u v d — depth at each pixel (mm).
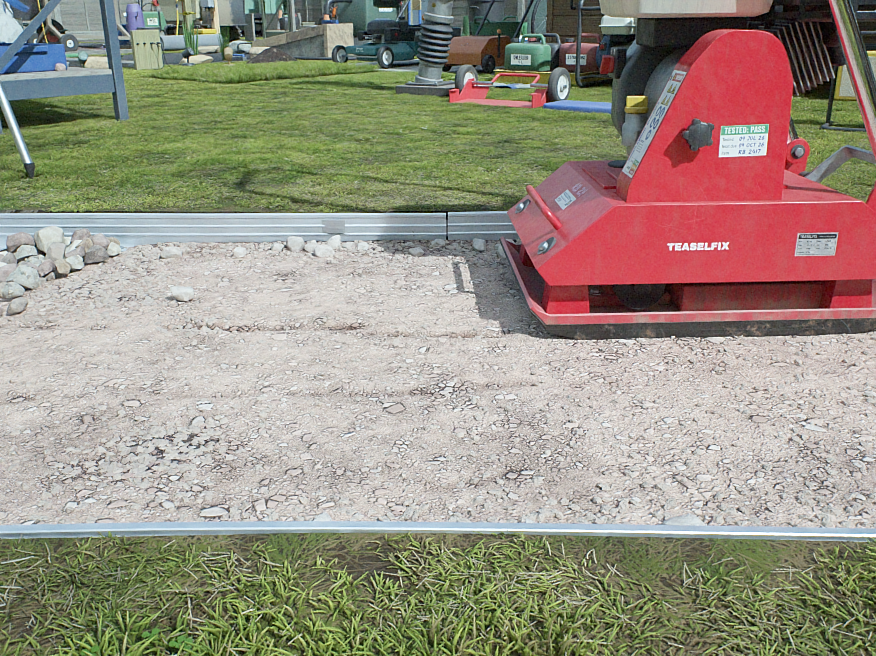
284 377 1171
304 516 850
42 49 3282
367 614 620
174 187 2114
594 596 628
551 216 1337
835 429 1011
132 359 1245
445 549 694
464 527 716
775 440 988
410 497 878
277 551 693
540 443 994
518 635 582
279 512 856
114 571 670
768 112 1224
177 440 1001
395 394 1121
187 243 1858
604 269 1279
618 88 1434
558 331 1292
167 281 1611
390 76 5691
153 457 967
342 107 3892
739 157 1246
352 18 8273
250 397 1112
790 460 946
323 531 718
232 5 12578
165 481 915
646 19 1328
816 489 891
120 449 979
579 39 4630
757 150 1242
